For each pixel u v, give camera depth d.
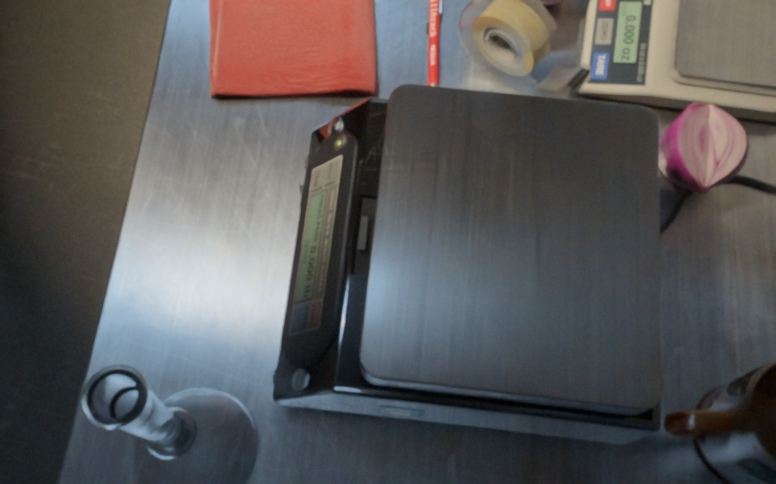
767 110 0.781
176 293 0.730
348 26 0.802
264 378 0.706
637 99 0.795
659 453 0.694
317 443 0.689
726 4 0.799
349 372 0.604
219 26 0.812
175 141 0.781
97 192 1.731
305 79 0.796
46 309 1.644
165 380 0.703
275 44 0.808
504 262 0.599
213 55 0.804
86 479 0.676
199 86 0.801
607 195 0.620
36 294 1.654
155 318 0.722
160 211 0.756
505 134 0.635
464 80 0.812
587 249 0.604
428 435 0.693
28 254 1.682
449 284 0.592
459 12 0.838
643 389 0.571
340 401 0.630
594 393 0.568
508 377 0.570
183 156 0.775
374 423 0.695
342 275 0.632
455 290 0.591
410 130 0.634
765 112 0.783
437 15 0.825
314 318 0.637
